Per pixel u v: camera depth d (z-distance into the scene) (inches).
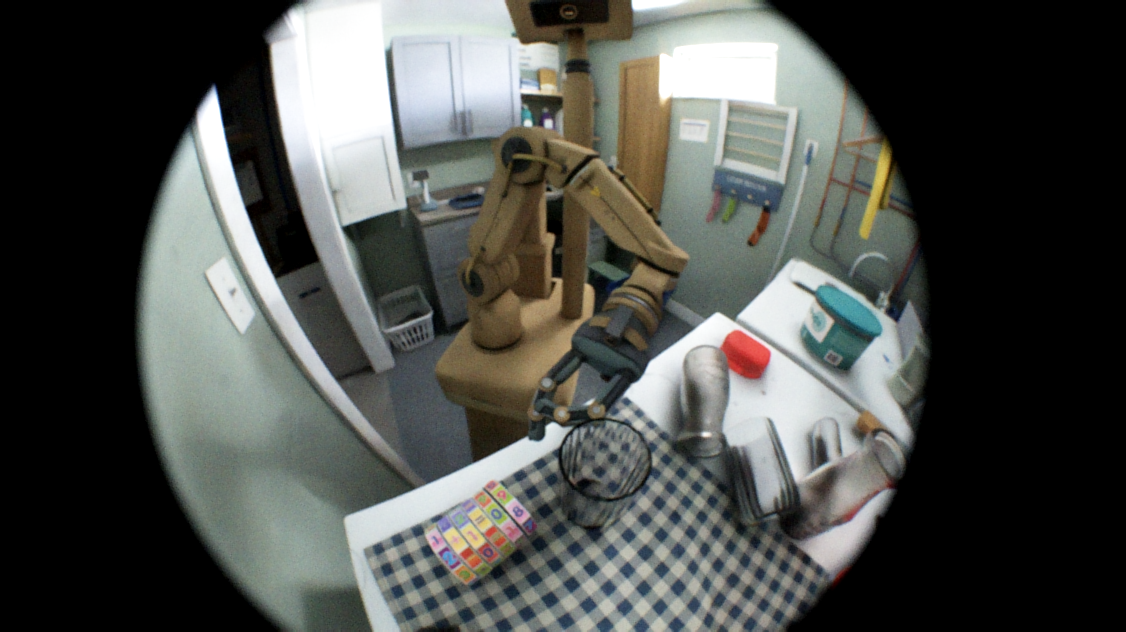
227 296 9.21
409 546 7.05
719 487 8.19
